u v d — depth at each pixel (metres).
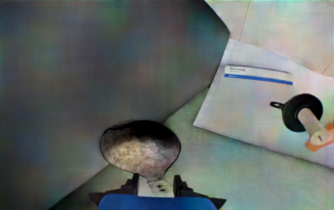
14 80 0.077
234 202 0.238
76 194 0.195
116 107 0.234
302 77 0.313
